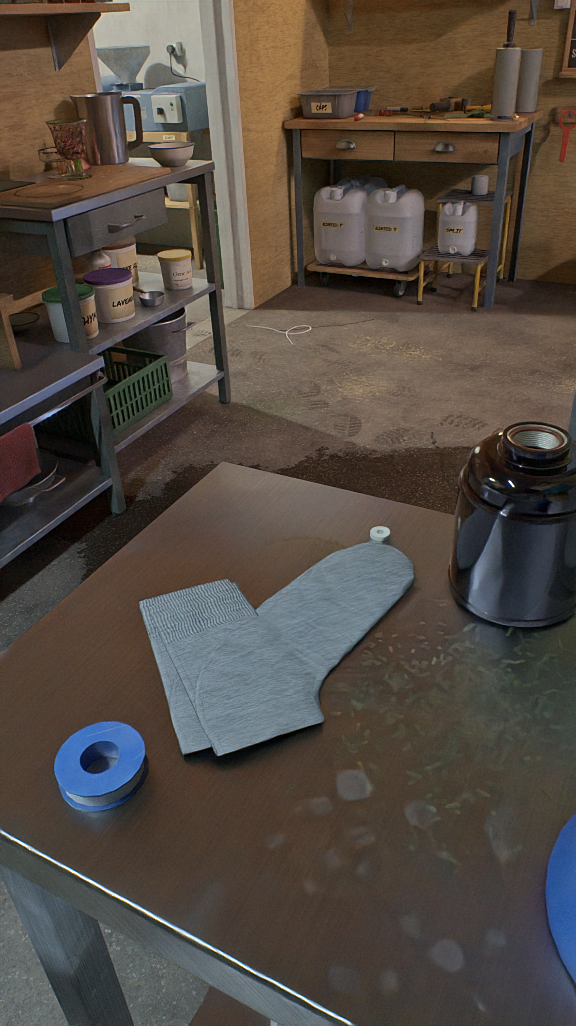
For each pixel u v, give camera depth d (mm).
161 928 378
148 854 409
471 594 552
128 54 4074
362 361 3188
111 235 2098
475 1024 334
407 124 3394
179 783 446
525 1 3419
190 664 519
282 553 633
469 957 357
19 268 2444
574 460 506
